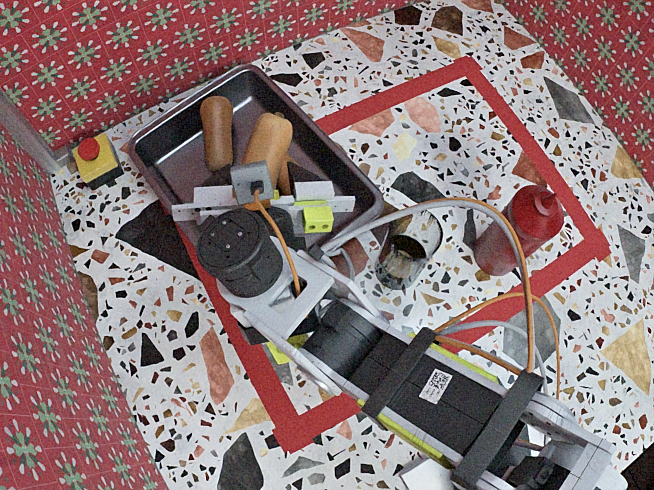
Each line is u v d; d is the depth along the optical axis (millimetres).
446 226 807
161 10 682
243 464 676
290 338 461
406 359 371
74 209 805
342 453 685
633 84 766
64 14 580
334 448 687
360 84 900
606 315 760
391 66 917
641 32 684
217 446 684
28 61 611
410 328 750
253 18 807
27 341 470
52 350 526
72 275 734
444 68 920
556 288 775
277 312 437
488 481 283
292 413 703
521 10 949
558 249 798
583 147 871
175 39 756
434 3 986
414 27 957
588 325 754
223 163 795
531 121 885
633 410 703
